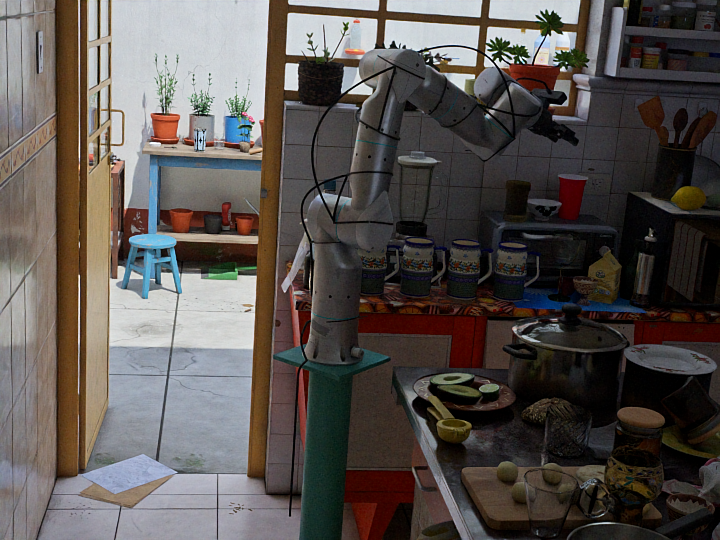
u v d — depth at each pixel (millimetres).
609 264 3173
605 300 3200
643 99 3482
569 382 2250
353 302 2717
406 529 3500
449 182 3471
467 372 2451
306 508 2865
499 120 2832
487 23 3491
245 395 4555
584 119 3507
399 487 3204
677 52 3367
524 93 2808
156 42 6365
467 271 3102
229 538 3363
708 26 3361
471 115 2780
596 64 3439
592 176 3521
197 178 6606
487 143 2839
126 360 4876
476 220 3516
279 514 3538
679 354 2299
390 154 2617
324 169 3404
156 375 4722
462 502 1808
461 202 3492
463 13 6557
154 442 4026
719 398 3271
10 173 2642
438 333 3092
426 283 3112
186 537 3351
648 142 3523
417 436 2148
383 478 3189
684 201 3152
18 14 2686
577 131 3481
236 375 4784
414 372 2425
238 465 3881
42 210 3160
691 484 1946
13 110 2654
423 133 3416
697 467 2022
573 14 6647
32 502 3174
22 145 2795
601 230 3275
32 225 2991
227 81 6477
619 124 3495
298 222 3438
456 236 3520
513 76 3441
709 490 1786
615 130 3497
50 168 3290
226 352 5077
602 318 3129
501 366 3103
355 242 2628
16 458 2870
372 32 6514
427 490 2149
